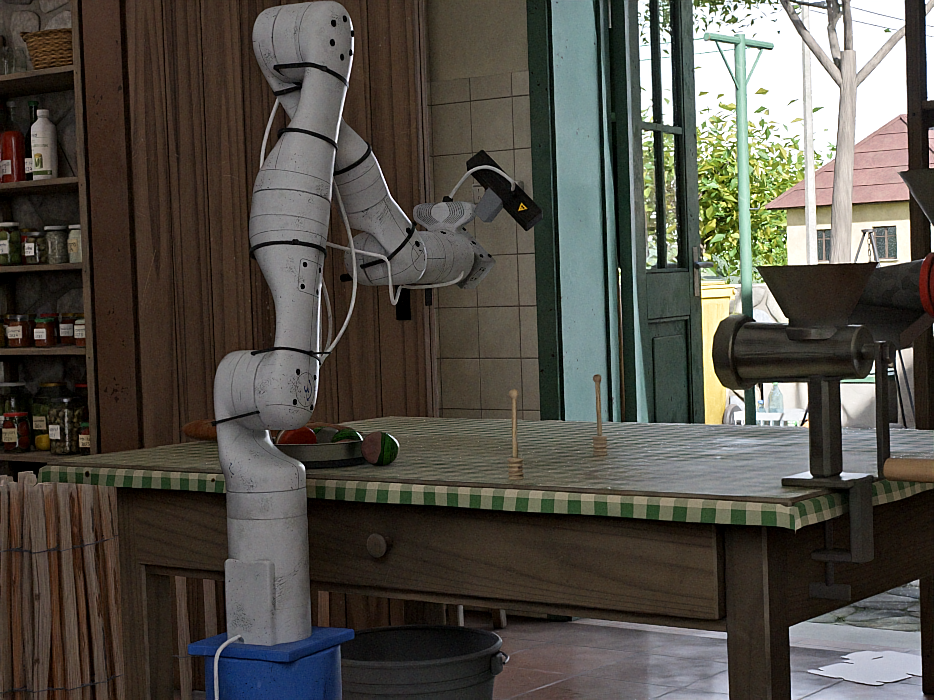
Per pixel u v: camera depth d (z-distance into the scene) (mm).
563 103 5291
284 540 2067
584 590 2197
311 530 2462
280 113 4244
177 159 4458
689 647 4892
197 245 4431
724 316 10757
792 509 1956
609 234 5459
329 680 2074
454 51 5464
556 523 2217
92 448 5962
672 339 5801
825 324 2042
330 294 4179
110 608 4037
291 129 2106
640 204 5564
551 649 4929
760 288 15030
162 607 2720
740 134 7650
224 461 2074
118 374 4694
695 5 13490
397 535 2371
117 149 4653
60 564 3927
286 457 2105
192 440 4477
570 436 2799
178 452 2765
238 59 4316
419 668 2684
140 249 4554
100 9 4664
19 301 6744
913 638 4911
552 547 2223
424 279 2406
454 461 2483
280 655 2022
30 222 6688
